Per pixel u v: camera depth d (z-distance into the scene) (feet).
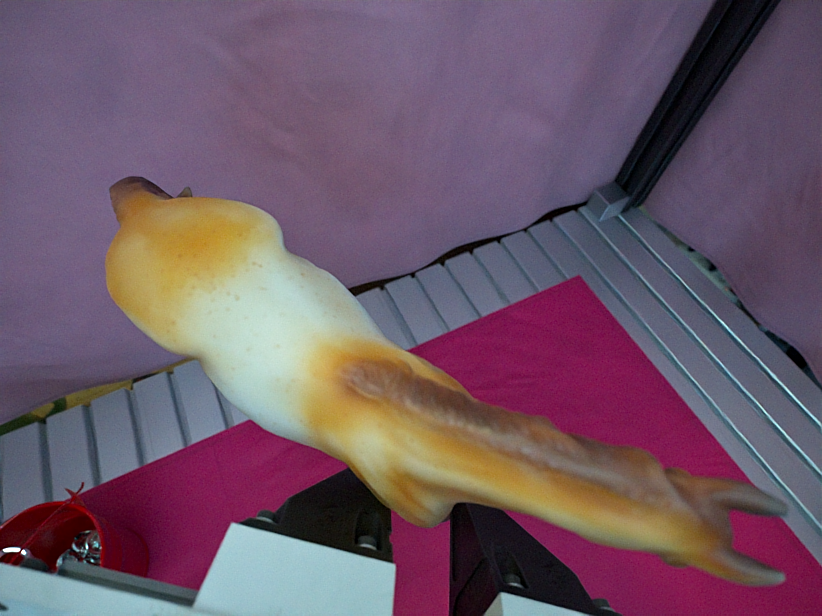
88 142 0.972
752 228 1.837
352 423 0.359
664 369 1.788
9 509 1.482
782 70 1.507
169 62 0.943
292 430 0.406
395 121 1.304
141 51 0.902
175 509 1.490
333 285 0.438
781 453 1.628
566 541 1.465
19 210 1.015
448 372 1.760
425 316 1.890
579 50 1.398
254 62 1.026
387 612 0.327
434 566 1.421
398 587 1.390
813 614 1.377
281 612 0.305
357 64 1.129
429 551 1.442
